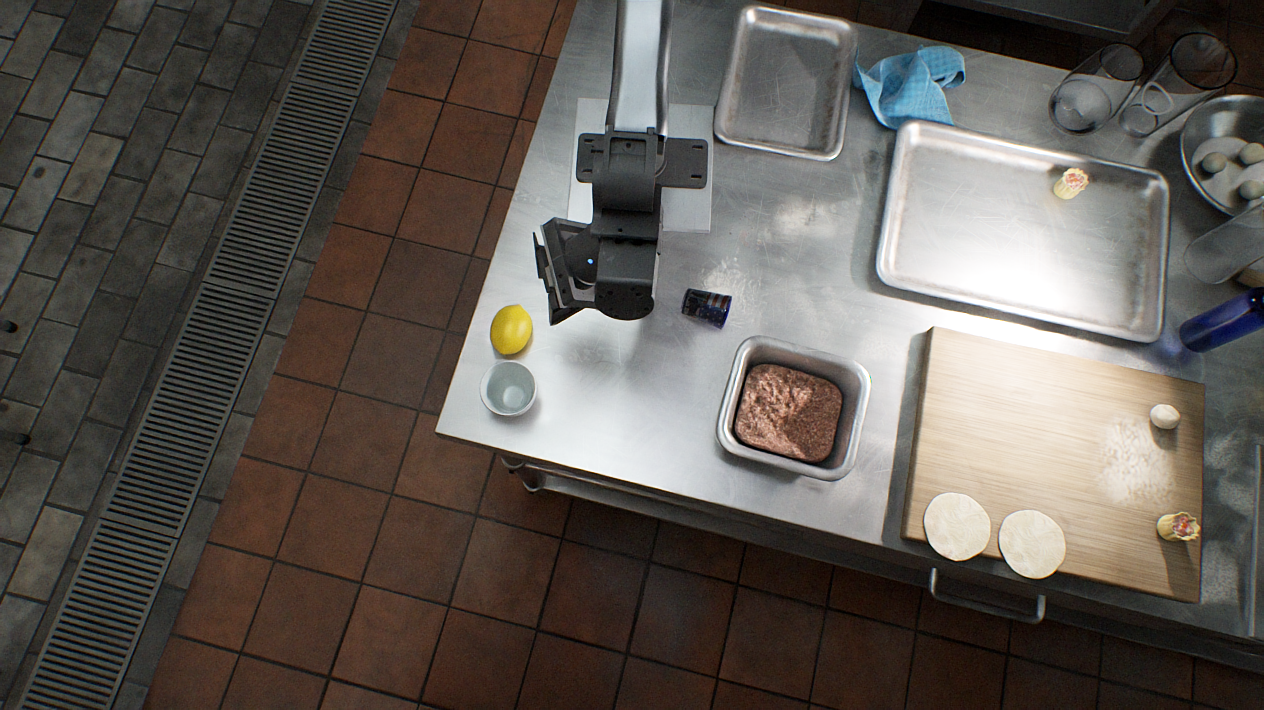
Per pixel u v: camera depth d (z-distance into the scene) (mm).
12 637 1744
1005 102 1198
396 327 1956
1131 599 1001
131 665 1733
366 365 1928
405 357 1935
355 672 1737
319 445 1873
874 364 1081
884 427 1057
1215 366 1089
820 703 1736
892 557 1105
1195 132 1167
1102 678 1762
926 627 1783
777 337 1089
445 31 2194
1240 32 2239
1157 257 1113
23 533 1806
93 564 1799
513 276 1107
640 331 1088
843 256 1124
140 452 1860
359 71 2154
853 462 978
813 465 1022
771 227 1135
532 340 1082
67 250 1997
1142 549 995
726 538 1829
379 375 1922
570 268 869
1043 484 1016
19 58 2147
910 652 1767
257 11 2202
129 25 2184
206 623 1759
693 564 1812
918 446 1027
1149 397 1050
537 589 1791
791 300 1104
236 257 1998
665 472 1036
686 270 1114
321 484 1847
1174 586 983
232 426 1881
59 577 1783
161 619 1760
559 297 871
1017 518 1001
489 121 2118
